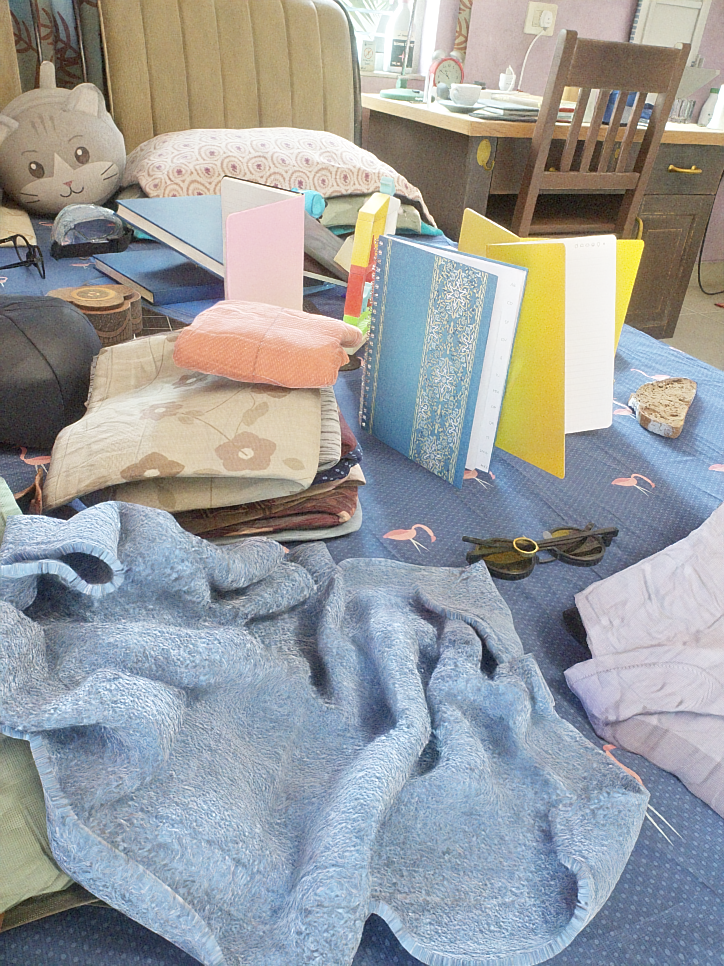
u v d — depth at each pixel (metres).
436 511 0.722
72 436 0.579
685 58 1.887
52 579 0.464
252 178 1.509
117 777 0.363
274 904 0.373
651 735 0.494
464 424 0.734
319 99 1.931
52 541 0.441
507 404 0.805
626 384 1.042
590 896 0.376
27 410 0.718
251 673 0.441
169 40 1.752
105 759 0.377
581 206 2.336
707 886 0.414
